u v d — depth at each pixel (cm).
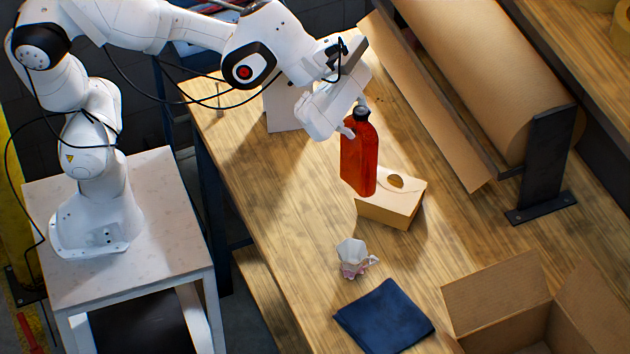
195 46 317.0
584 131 269.3
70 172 253.5
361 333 244.2
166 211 288.8
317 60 230.0
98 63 352.3
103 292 274.3
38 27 227.0
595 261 255.5
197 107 286.9
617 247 257.7
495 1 270.3
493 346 235.0
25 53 228.0
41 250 282.3
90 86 252.5
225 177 272.9
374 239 260.6
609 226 261.3
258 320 350.7
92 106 257.3
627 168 256.5
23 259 345.2
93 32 226.8
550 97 245.8
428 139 278.6
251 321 350.5
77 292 274.4
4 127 308.8
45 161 372.5
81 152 250.9
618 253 256.7
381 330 245.0
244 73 229.7
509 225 262.2
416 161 274.5
